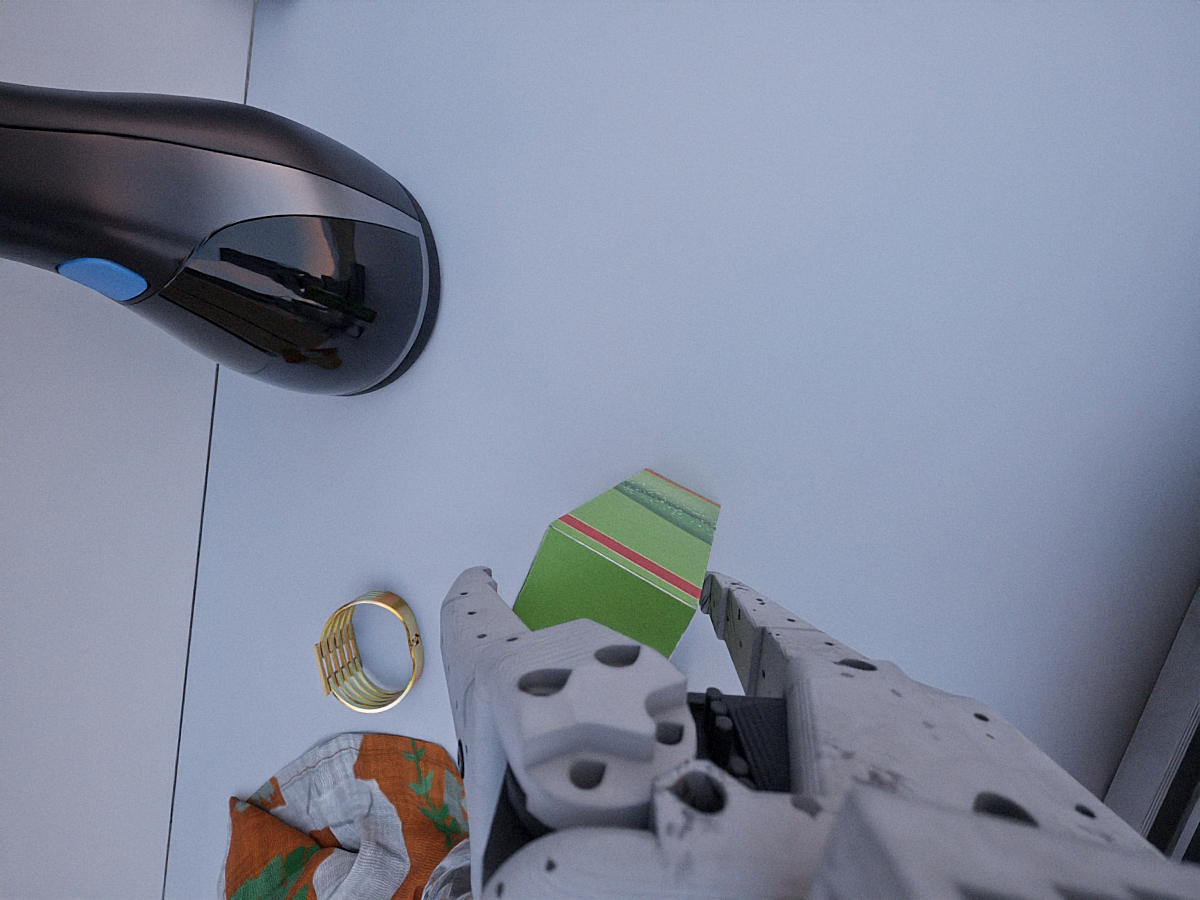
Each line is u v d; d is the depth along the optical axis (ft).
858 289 0.562
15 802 0.822
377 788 0.851
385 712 0.859
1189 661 0.462
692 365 0.633
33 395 0.716
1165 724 0.469
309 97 0.825
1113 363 0.488
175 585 0.982
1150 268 0.474
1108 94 0.476
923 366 0.545
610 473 0.683
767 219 0.590
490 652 0.190
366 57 0.779
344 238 0.589
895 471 0.561
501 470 0.744
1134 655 0.498
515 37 0.688
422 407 0.787
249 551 0.955
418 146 0.756
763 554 0.618
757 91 0.585
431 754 0.824
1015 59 0.499
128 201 0.452
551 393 0.706
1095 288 0.489
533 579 0.331
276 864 0.880
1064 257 0.496
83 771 0.910
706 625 0.650
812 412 0.587
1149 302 0.476
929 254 0.536
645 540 0.375
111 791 0.967
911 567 0.562
